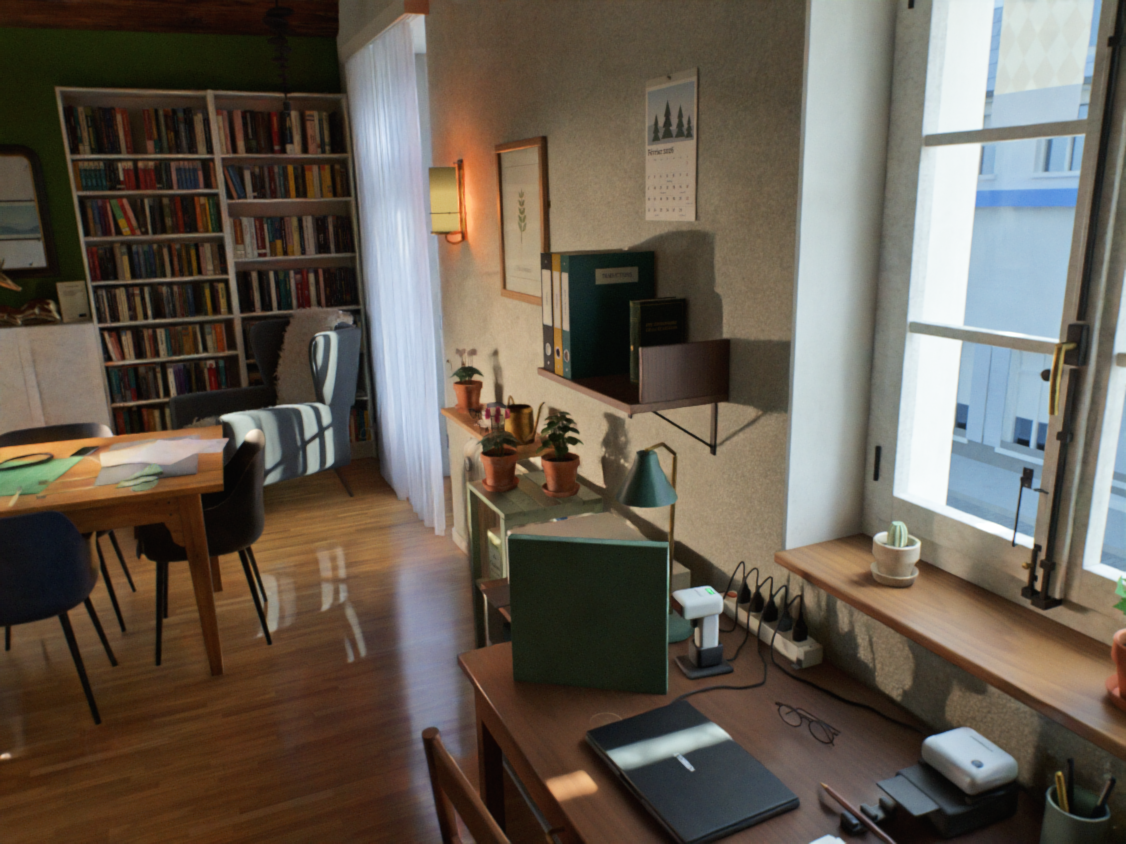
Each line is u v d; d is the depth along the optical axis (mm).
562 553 1688
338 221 5592
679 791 1408
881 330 1899
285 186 5410
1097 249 1411
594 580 1689
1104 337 1433
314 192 5489
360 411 5930
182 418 5064
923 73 1695
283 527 4748
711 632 1786
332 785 2624
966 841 1315
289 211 5677
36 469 3266
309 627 3612
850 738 1570
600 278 2239
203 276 5316
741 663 1831
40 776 2700
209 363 5460
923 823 1355
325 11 5362
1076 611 1557
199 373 5455
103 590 4015
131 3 4946
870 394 1954
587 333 2259
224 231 5298
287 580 4073
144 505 3026
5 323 5017
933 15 1662
